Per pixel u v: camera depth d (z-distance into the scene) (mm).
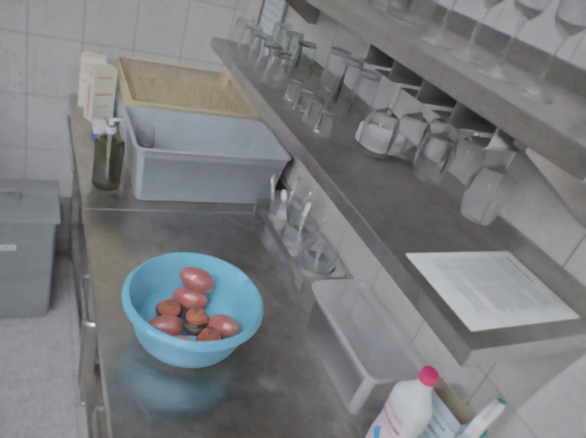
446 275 831
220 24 2239
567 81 872
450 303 766
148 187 1606
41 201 2041
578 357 866
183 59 2268
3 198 1989
